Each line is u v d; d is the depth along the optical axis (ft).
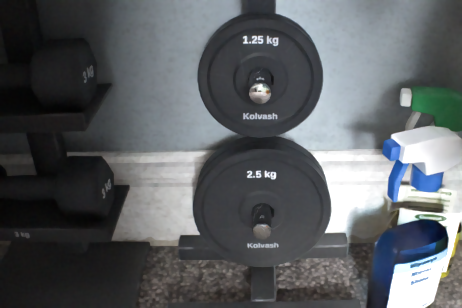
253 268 2.182
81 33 1.854
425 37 1.987
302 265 2.329
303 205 1.980
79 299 2.017
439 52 2.027
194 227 2.343
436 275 1.978
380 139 2.236
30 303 1.971
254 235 1.834
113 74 1.963
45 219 1.845
